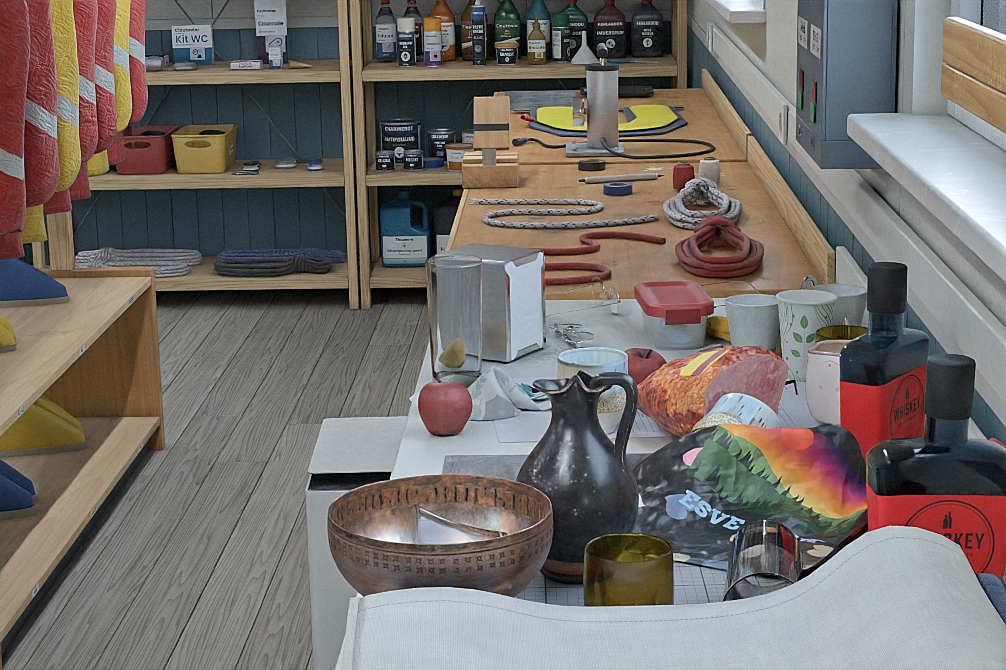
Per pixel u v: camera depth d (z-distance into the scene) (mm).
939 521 1722
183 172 7172
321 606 3677
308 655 4010
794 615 1573
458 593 1602
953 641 1395
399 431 3937
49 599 4351
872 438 2112
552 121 5148
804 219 3433
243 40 7420
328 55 7423
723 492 2004
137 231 7606
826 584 1582
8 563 4293
